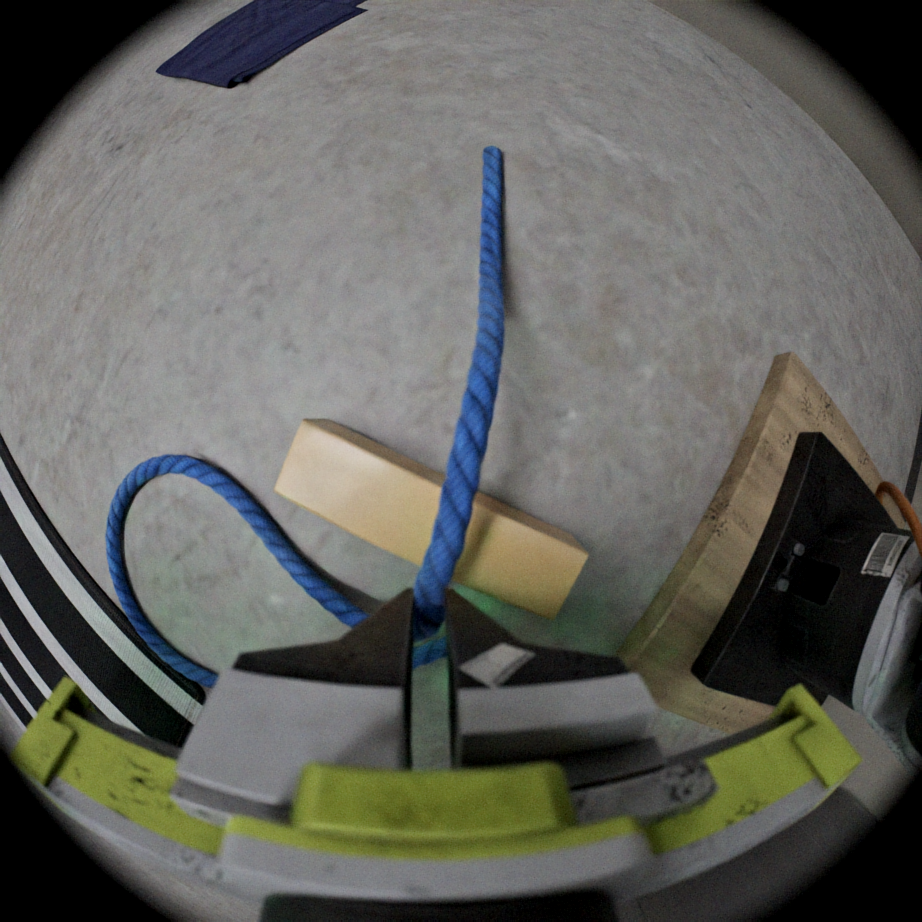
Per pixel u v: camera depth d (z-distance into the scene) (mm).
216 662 175
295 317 172
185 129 159
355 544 177
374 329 174
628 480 183
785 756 52
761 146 182
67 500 166
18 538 160
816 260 187
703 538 175
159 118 156
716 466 186
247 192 166
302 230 170
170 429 170
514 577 150
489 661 81
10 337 155
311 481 145
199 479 164
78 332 162
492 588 150
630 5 170
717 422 185
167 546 172
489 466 179
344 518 146
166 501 171
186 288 167
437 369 176
